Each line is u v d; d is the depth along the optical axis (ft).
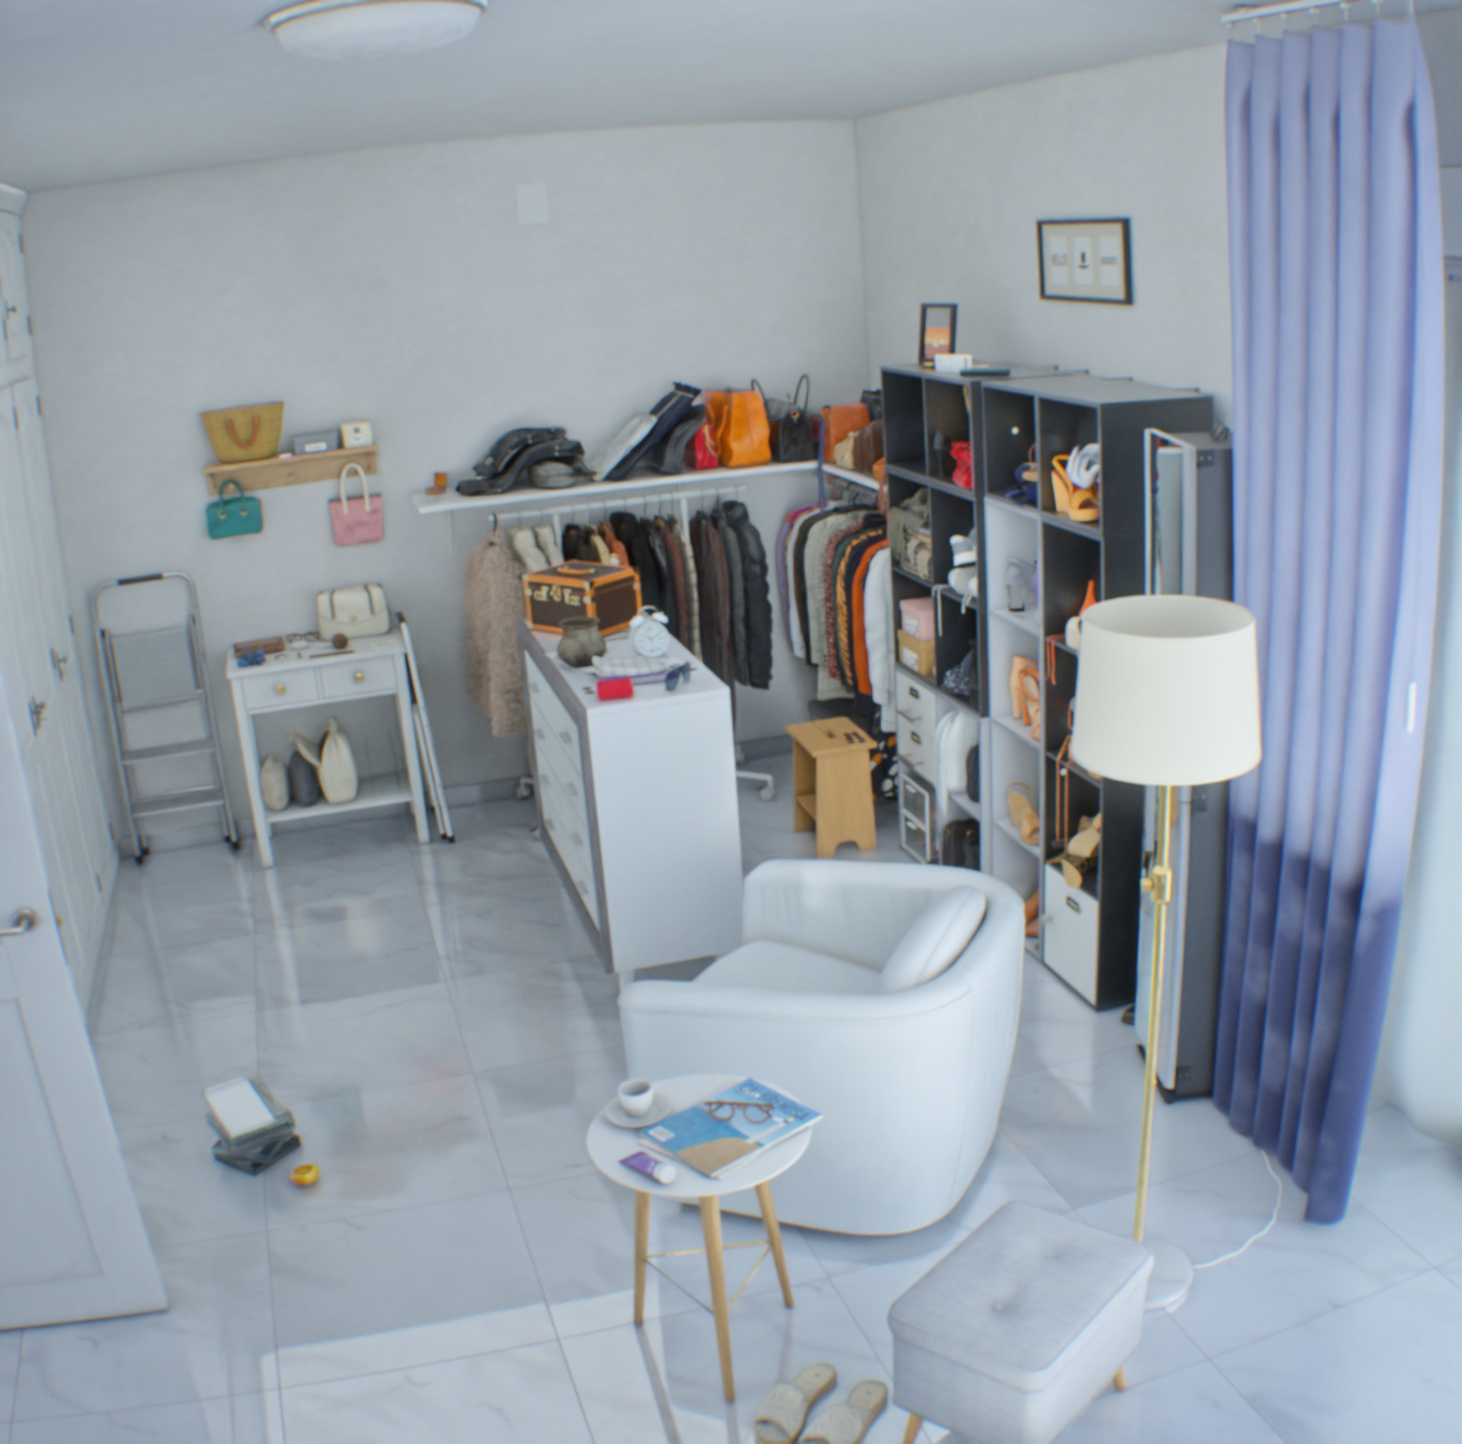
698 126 19.064
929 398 15.572
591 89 13.959
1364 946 9.774
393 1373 9.753
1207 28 10.812
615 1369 9.763
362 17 7.771
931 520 15.951
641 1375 9.692
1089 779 13.611
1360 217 8.748
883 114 18.698
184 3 7.197
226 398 18.271
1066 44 11.990
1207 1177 11.353
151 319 17.711
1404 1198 10.707
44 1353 9.804
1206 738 8.470
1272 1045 11.161
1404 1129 11.602
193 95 10.868
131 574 18.492
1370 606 9.327
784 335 20.195
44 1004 9.491
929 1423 9.046
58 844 14.877
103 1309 10.206
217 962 16.224
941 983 10.305
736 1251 11.004
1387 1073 11.886
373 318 18.553
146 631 18.744
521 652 16.942
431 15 7.929
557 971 15.697
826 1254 10.895
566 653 14.786
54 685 16.064
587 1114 12.999
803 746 17.951
